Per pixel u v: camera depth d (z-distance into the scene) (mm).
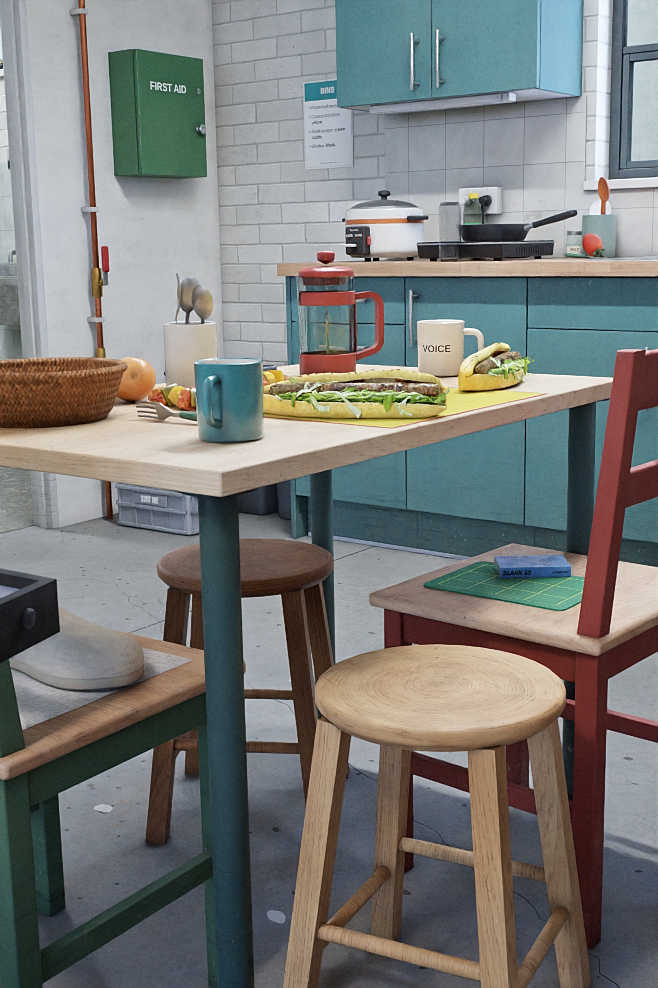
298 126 4563
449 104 3869
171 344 1961
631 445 1572
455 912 1815
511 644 1724
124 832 2082
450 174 4207
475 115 4113
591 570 1613
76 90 4231
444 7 3789
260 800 2193
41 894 1823
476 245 3646
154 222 4590
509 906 1365
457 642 1786
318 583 2029
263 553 2121
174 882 1528
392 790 1647
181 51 4610
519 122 4023
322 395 1619
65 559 3922
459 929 1770
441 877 1916
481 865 1358
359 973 1667
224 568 1336
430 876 1919
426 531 3898
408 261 3857
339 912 1574
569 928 1585
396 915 1723
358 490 3950
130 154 4342
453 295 3620
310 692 1984
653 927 1766
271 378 1958
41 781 1331
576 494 2058
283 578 1958
